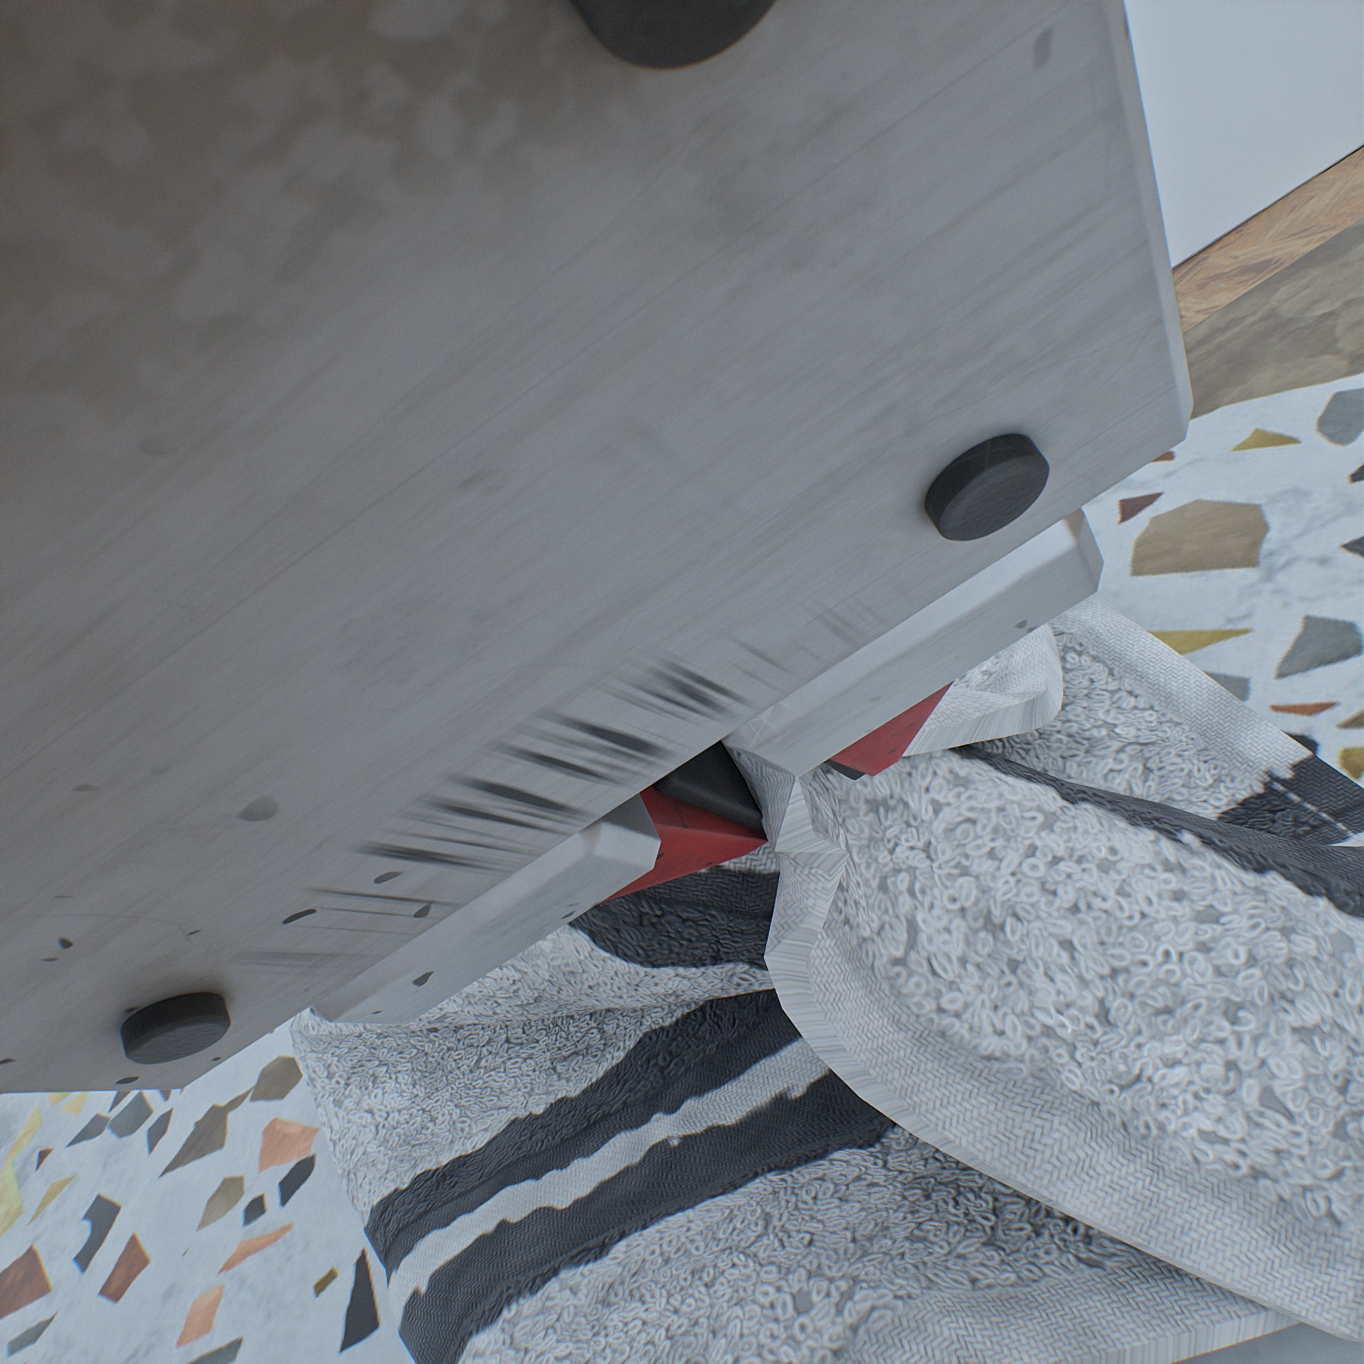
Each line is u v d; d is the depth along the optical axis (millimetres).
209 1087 270
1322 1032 120
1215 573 206
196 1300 220
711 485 51
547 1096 191
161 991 69
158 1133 268
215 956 68
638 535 52
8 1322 249
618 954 154
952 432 55
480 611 51
